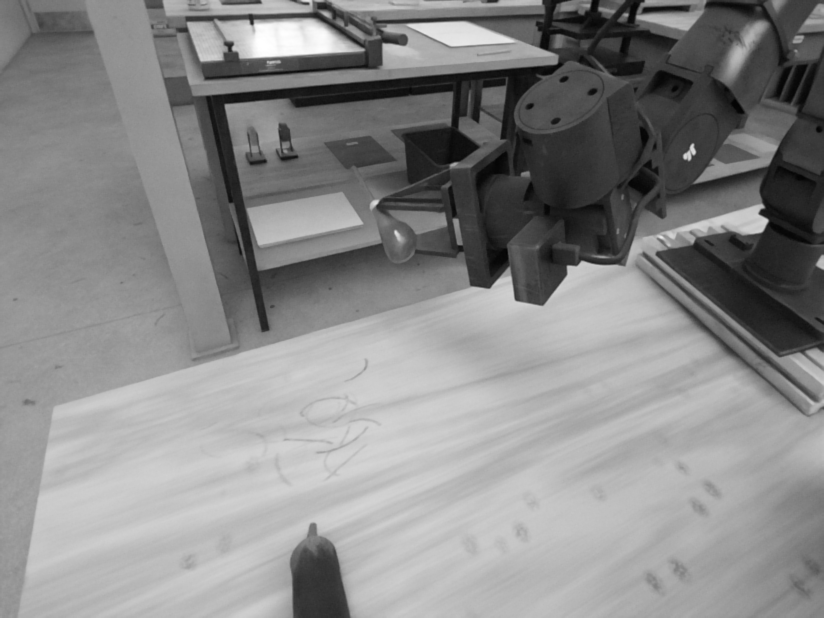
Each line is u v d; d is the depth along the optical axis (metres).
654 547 0.369
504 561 0.357
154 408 0.450
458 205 0.382
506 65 1.633
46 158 2.922
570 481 0.410
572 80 0.305
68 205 2.492
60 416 0.439
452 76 1.619
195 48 1.384
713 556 0.366
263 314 1.773
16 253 2.142
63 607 0.322
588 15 1.927
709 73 0.320
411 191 0.439
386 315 0.568
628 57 2.021
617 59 1.982
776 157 0.486
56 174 2.761
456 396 0.477
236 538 0.361
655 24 2.048
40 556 0.346
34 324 1.794
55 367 1.636
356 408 0.460
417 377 0.494
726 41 0.317
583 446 0.438
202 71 1.282
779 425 0.466
